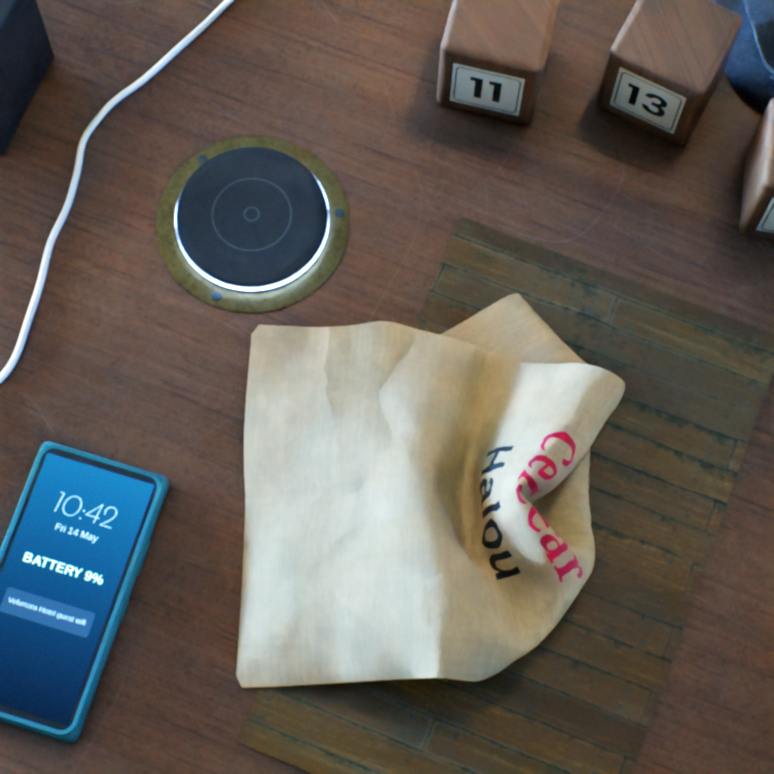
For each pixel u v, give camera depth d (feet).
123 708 3.171
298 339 3.398
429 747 3.146
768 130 3.319
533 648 3.105
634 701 3.178
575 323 3.420
